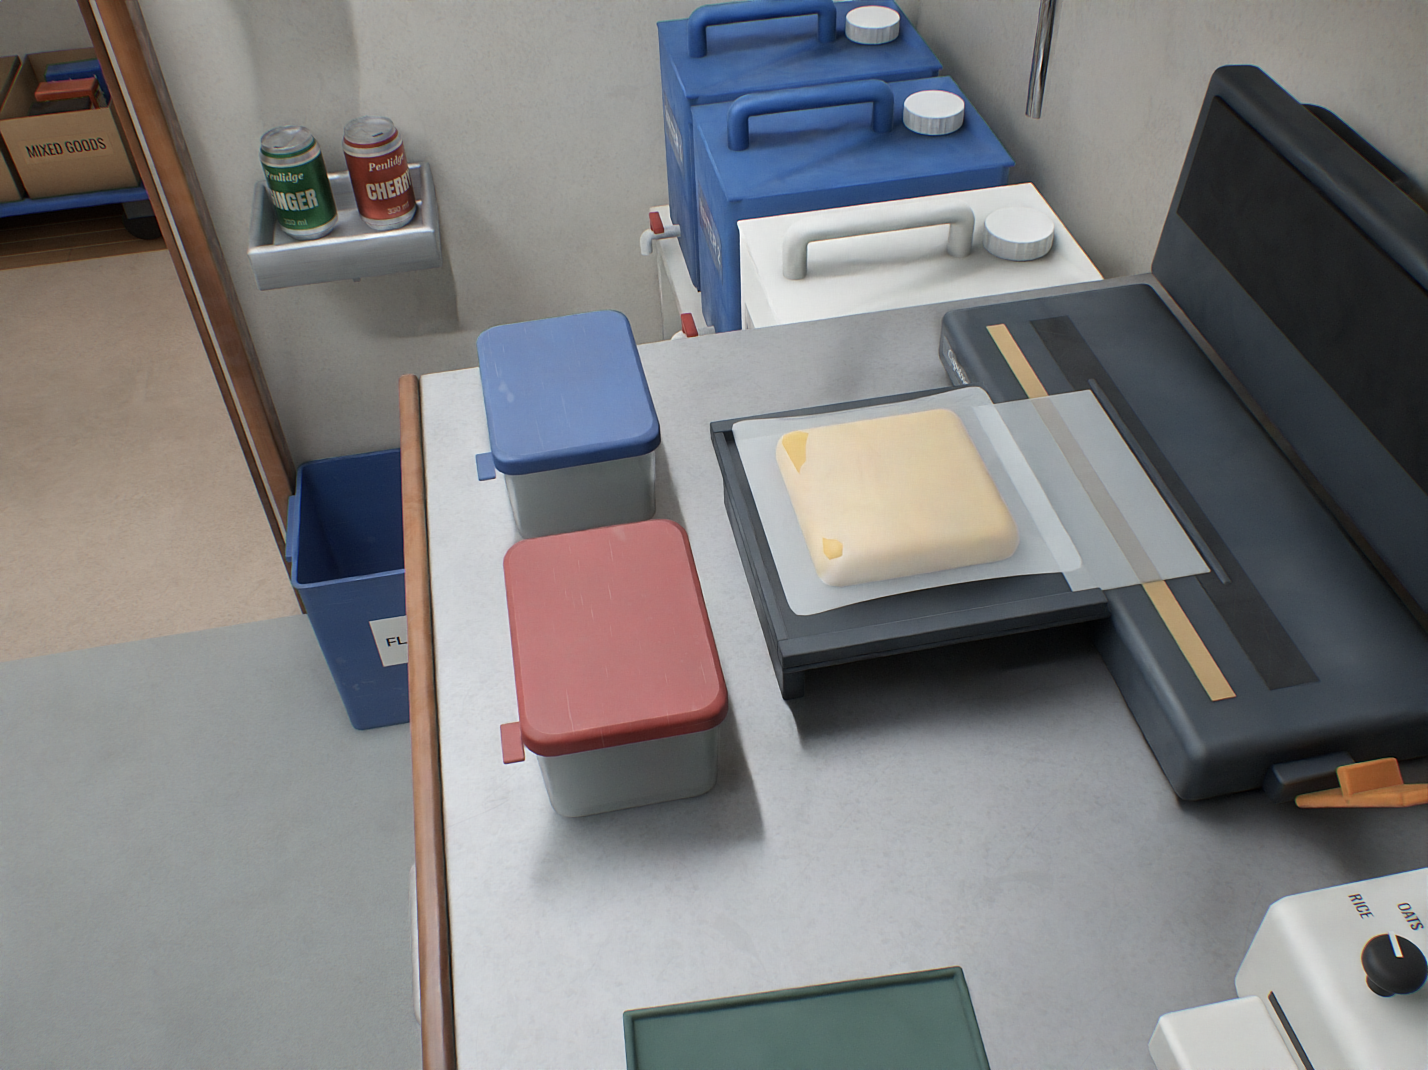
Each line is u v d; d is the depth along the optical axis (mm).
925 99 1250
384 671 1753
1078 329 852
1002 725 679
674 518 801
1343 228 681
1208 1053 520
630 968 588
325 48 1436
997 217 1091
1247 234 763
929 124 1228
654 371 909
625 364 791
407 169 1488
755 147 1230
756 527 727
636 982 583
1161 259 866
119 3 1307
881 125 1238
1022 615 662
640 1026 565
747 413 872
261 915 1628
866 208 1144
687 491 818
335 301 1649
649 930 601
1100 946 589
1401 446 653
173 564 2085
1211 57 936
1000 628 664
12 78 2733
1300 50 833
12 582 2067
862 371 902
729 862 626
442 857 631
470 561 779
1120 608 676
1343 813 635
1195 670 643
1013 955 587
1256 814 636
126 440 2316
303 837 1708
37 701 1889
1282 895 604
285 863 1681
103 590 2048
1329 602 673
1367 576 686
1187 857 620
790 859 626
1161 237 864
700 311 1455
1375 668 641
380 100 1487
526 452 734
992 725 680
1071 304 873
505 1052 562
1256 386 775
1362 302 672
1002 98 1329
